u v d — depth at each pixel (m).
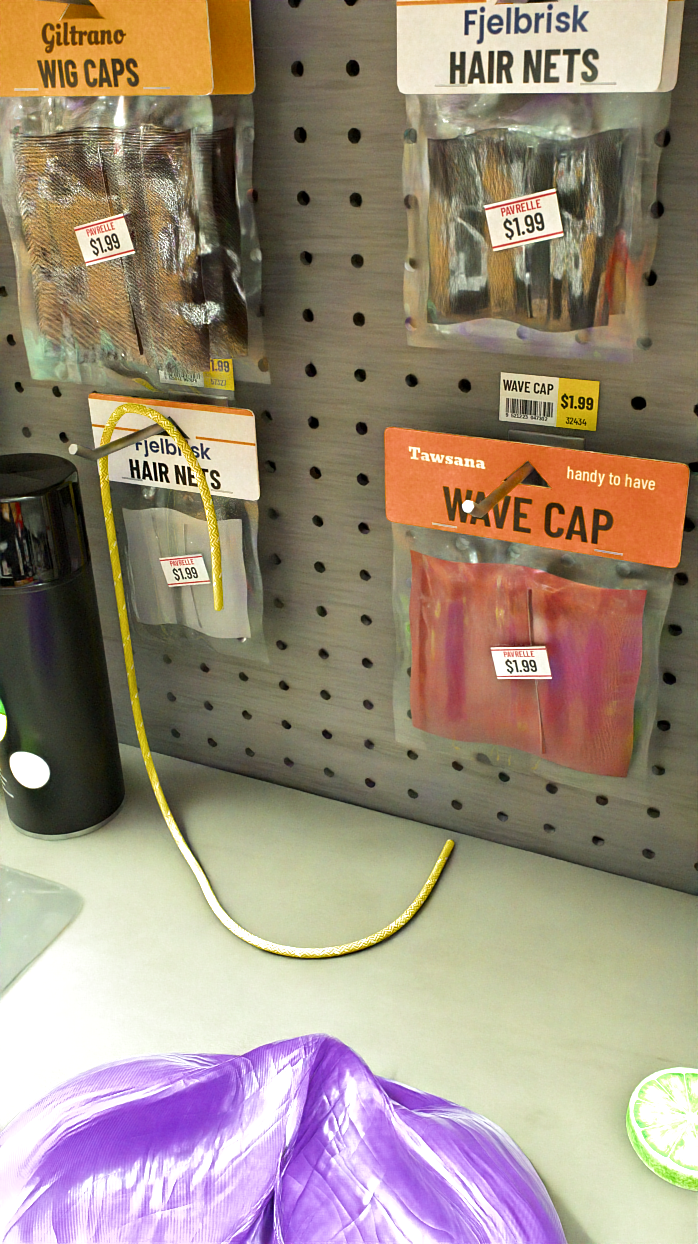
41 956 0.539
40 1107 0.418
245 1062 0.441
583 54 0.377
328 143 0.483
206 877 0.585
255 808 0.635
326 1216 0.404
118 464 0.573
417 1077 0.471
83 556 0.565
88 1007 0.510
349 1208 0.409
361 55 0.461
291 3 0.467
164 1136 0.429
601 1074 0.469
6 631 0.557
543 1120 0.451
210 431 0.541
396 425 0.527
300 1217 0.399
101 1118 0.412
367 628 0.585
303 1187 0.408
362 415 0.532
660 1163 0.425
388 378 0.518
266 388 0.549
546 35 0.379
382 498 0.547
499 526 0.496
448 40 0.392
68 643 0.569
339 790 0.643
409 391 0.517
